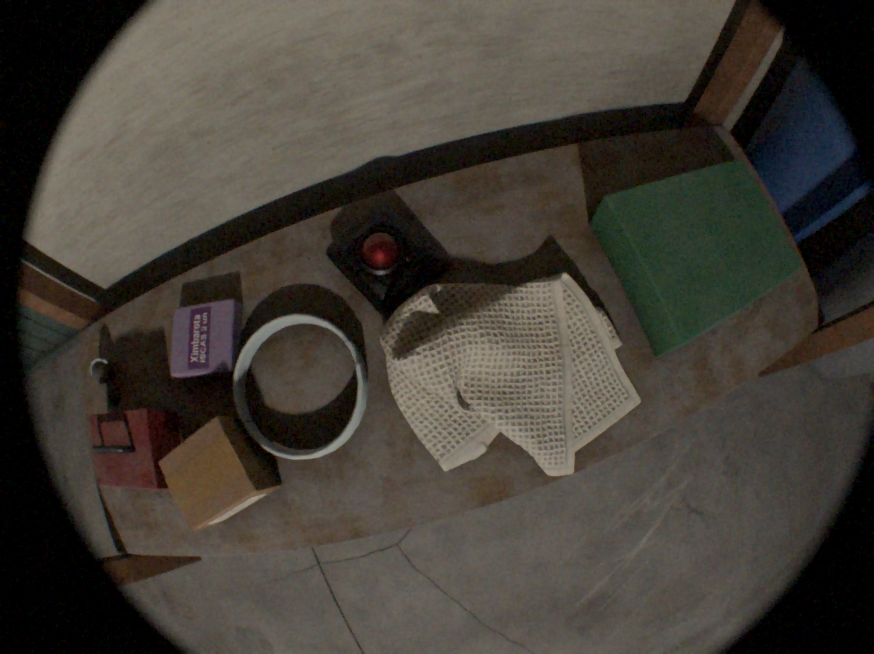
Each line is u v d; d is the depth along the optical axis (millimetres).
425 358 408
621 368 457
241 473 366
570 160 549
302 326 487
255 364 474
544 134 676
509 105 577
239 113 410
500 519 609
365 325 485
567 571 572
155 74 282
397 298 478
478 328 430
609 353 456
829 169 441
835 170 428
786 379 648
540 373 445
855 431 582
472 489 426
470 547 595
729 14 391
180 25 244
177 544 394
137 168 392
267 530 410
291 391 463
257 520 414
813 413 617
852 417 596
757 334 464
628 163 548
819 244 745
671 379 453
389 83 466
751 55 388
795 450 597
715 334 467
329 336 482
